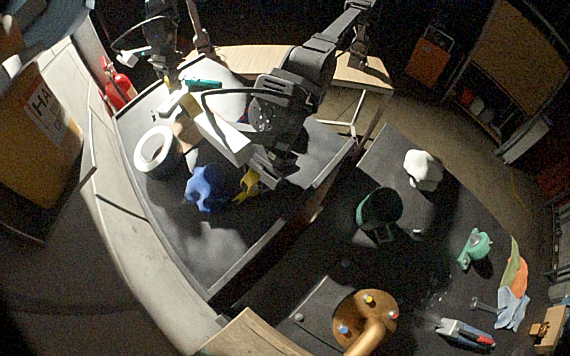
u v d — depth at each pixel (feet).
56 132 0.209
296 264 1.155
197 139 1.380
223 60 3.013
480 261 1.036
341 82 2.810
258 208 1.140
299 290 1.060
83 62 1.330
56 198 0.220
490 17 2.523
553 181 3.316
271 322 0.931
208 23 11.180
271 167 0.943
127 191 1.199
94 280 0.319
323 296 1.003
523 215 3.823
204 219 1.081
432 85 6.789
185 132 1.416
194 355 0.383
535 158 5.132
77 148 0.302
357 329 0.689
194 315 0.729
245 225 1.081
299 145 1.393
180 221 1.059
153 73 7.508
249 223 1.089
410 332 0.822
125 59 0.854
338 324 0.712
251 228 1.073
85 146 0.336
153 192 1.145
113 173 1.117
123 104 2.106
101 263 0.423
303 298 1.031
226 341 0.504
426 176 1.333
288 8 11.602
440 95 7.254
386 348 0.778
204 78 1.839
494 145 5.852
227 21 11.017
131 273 0.576
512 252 0.958
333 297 0.998
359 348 0.521
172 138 1.178
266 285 1.071
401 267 1.120
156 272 0.788
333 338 0.837
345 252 1.200
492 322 0.611
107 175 0.987
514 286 0.714
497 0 1.801
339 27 1.055
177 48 6.315
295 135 1.024
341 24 1.082
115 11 7.293
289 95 0.662
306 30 9.807
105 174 0.961
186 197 1.058
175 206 1.108
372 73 2.933
